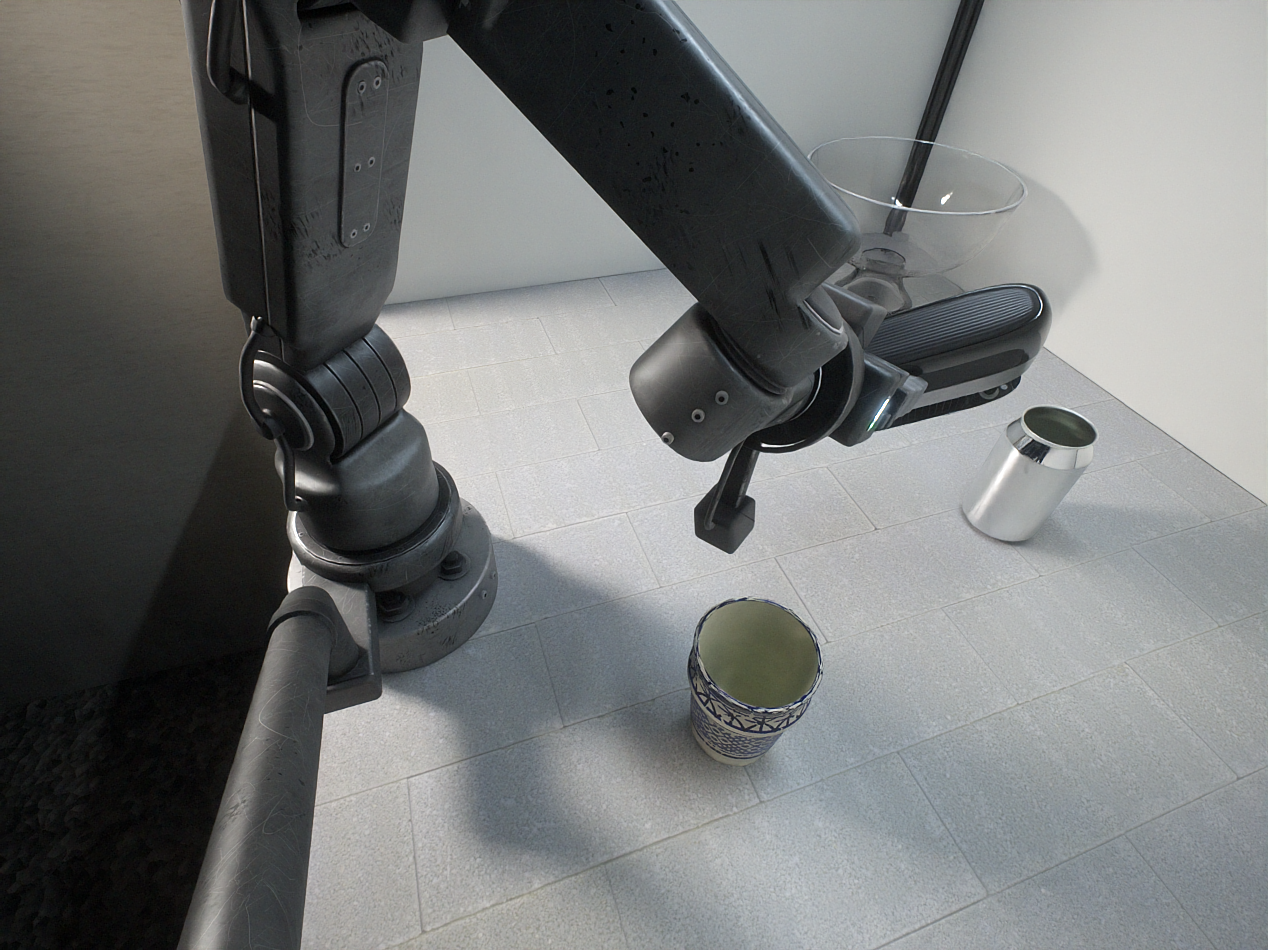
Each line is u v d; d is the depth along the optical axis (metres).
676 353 0.205
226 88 0.203
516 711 0.440
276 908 0.148
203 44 0.203
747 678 0.442
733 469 0.300
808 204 0.172
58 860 1.115
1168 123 0.623
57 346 0.864
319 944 0.343
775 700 0.425
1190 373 0.650
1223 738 0.444
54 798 1.186
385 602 0.433
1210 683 0.474
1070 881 0.378
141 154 0.749
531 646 0.476
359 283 0.295
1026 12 0.733
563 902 0.361
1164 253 0.650
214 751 1.256
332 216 0.253
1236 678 0.478
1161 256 0.653
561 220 0.814
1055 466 0.494
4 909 1.062
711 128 0.169
